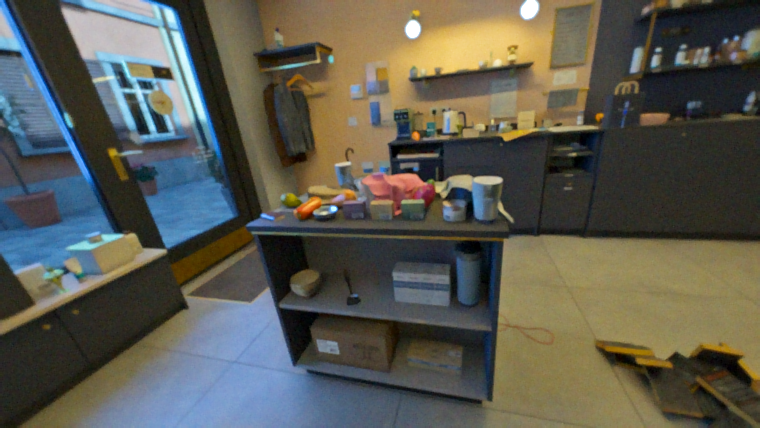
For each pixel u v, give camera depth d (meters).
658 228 2.151
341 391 1.217
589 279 1.806
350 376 1.187
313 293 1.138
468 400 1.120
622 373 1.181
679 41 2.052
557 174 2.218
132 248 1.662
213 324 1.713
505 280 1.876
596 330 1.409
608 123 2.010
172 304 1.783
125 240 1.569
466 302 0.995
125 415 1.200
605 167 2.084
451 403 1.125
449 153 2.329
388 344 1.158
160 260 1.710
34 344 1.212
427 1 2.358
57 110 1.489
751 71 2.017
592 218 2.243
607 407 1.058
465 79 2.508
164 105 2.020
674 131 1.900
